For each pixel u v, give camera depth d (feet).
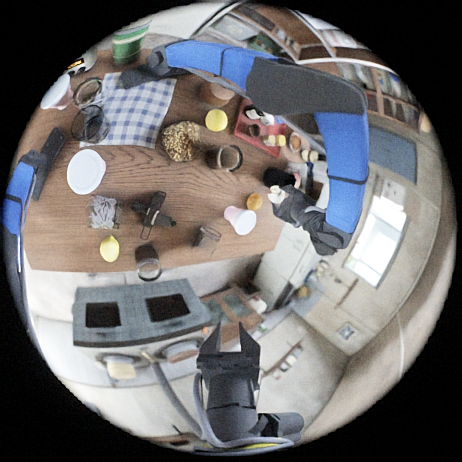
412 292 1.711
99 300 2.537
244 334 0.564
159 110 0.799
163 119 0.867
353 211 0.477
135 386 1.668
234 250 2.146
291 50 1.284
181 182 1.249
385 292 3.158
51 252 0.571
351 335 3.914
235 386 0.288
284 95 0.283
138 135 0.818
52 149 0.301
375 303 3.476
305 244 5.291
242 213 1.446
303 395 2.135
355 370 2.010
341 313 4.896
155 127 0.865
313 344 4.881
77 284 2.361
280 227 2.666
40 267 0.439
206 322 3.443
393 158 2.810
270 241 2.668
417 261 1.839
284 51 1.773
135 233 1.179
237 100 1.101
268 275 6.853
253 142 1.456
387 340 1.628
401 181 2.561
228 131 1.251
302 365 3.730
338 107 0.194
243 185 1.693
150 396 1.561
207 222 1.634
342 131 0.274
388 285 3.103
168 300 3.704
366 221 4.455
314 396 1.905
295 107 0.298
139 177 0.997
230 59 0.270
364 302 4.003
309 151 1.935
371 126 3.299
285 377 3.219
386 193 3.152
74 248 0.783
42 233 0.453
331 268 5.771
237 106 1.142
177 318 3.269
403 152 2.119
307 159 2.026
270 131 1.509
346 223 0.542
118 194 0.940
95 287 2.810
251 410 0.171
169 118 0.890
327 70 1.479
